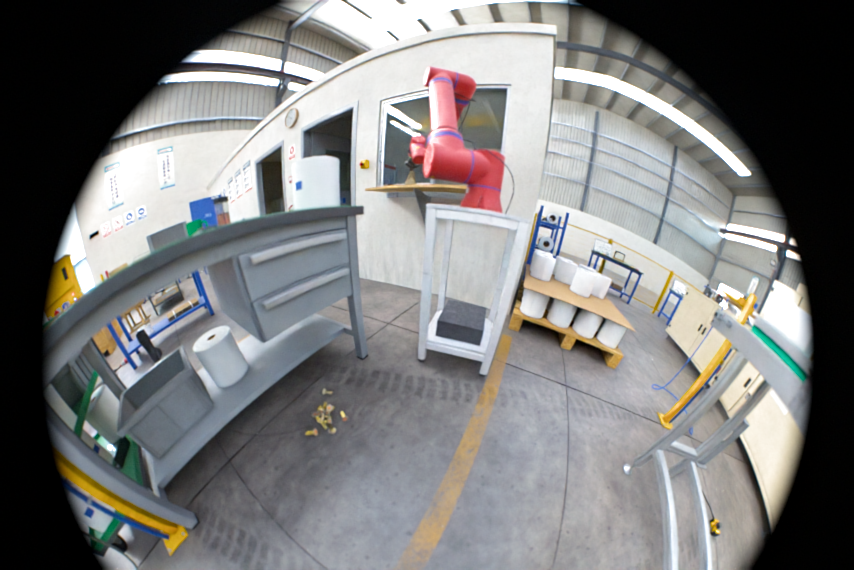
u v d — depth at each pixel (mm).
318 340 970
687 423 375
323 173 522
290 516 489
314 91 917
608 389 1082
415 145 934
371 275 2219
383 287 2065
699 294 1305
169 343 1102
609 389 1082
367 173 1495
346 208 617
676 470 464
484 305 1836
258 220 369
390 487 635
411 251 1842
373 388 992
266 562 341
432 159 556
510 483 660
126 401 265
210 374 596
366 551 454
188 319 1472
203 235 255
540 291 1318
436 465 715
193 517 323
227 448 610
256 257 413
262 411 797
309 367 1065
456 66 585
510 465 718
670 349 1786
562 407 960
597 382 1132
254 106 2132
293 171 488
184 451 393
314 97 977
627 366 1317
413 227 1685
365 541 479
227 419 563
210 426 505
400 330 1420
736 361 195
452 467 711
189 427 461
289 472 612
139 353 915
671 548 191
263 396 865
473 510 584
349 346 1241
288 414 812
